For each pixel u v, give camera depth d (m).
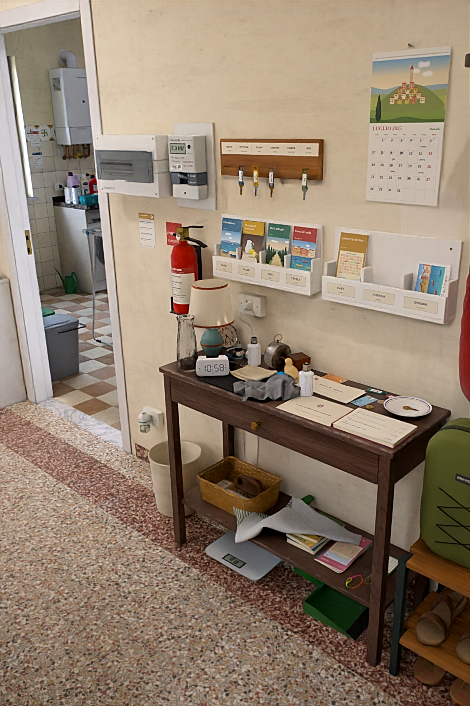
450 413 1.980
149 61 2.481
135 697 1.954
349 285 2.027
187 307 2.573
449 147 1.765
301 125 2.079
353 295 2.027
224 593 2.372
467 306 1.738
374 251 2.007
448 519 1.761
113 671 2.048
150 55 2.468
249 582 2.426
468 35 1.650
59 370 4.354
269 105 2.145
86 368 4.564
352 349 2.187
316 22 1.940
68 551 2.625
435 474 1.750
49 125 6.336
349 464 1.875
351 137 1.966
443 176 1.799
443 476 1.730
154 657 2.097
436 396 2.010
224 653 2.107
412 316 1.902
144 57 2.494
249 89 2.185
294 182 2.162
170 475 2.549
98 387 4.234
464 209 1.784
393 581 2.099
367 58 1.859
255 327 2.482
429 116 1.773
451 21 1.670
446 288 1.815
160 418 3.074
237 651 2.113
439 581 1.779
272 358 2.279
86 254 6.387
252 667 2.051
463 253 1.821
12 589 2.418
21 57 5.978
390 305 1.944
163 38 2.396
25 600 2.361
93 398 4.067
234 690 1.970
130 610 2.301
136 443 3.322
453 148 1.758
